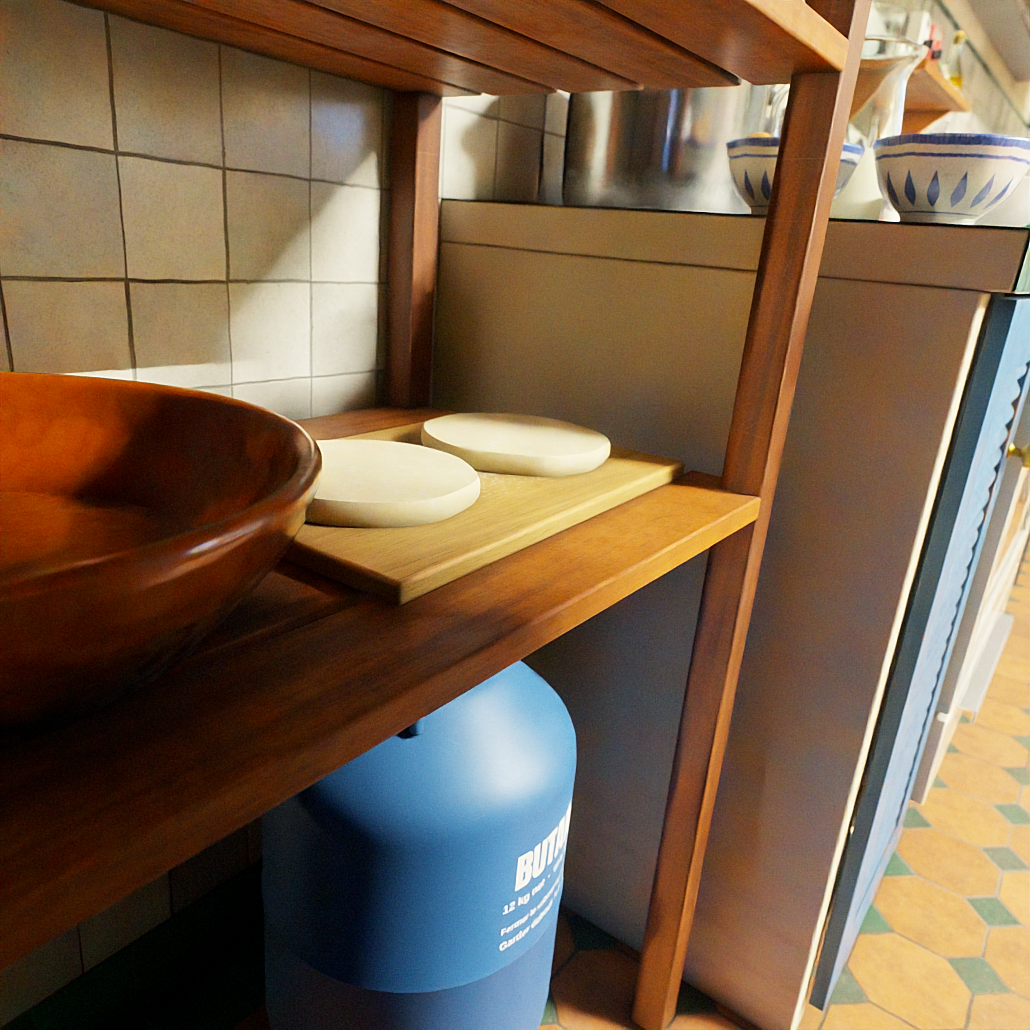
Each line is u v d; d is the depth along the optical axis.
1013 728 1.654
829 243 0.728
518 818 0.672
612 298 0.868
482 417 0.788
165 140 0.695
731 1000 0.978
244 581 0.348
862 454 0.750
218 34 0.667
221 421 0.531
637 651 0.948
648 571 0.564
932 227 0.678
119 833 0.275
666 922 0.896
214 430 0.533
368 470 0.584
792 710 0.848
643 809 0.994
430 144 0.882
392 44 0.647
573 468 0.681
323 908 0.680
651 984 0.929
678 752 0.837
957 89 2.122
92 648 0.286
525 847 0.689
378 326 0.946
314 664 0.389
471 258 0.968
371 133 0.867
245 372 0.817
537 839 0.700
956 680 1.152
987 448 0.856
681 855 0.863
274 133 0.775
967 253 0.667
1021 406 0.997
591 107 0.960
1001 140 0.666
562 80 0.731
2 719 0.289
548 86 0.784
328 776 0.660
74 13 0.617
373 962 0.681
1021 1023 1.003
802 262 0.660
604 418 0.906
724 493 0.727
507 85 0.777
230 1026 0.914
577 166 0.996
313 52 0.704
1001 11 2.742
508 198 1.074
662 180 0.936
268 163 0.778
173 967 0.949
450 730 0.675
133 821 0.281
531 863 0.704
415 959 0.680
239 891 1.004
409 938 0.672
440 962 0.686
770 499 0.749
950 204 0.706
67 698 0.305
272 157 0.780
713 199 0.952
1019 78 3.629
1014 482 1.056
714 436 0.833
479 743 0.678
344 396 0.932
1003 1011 1.017
